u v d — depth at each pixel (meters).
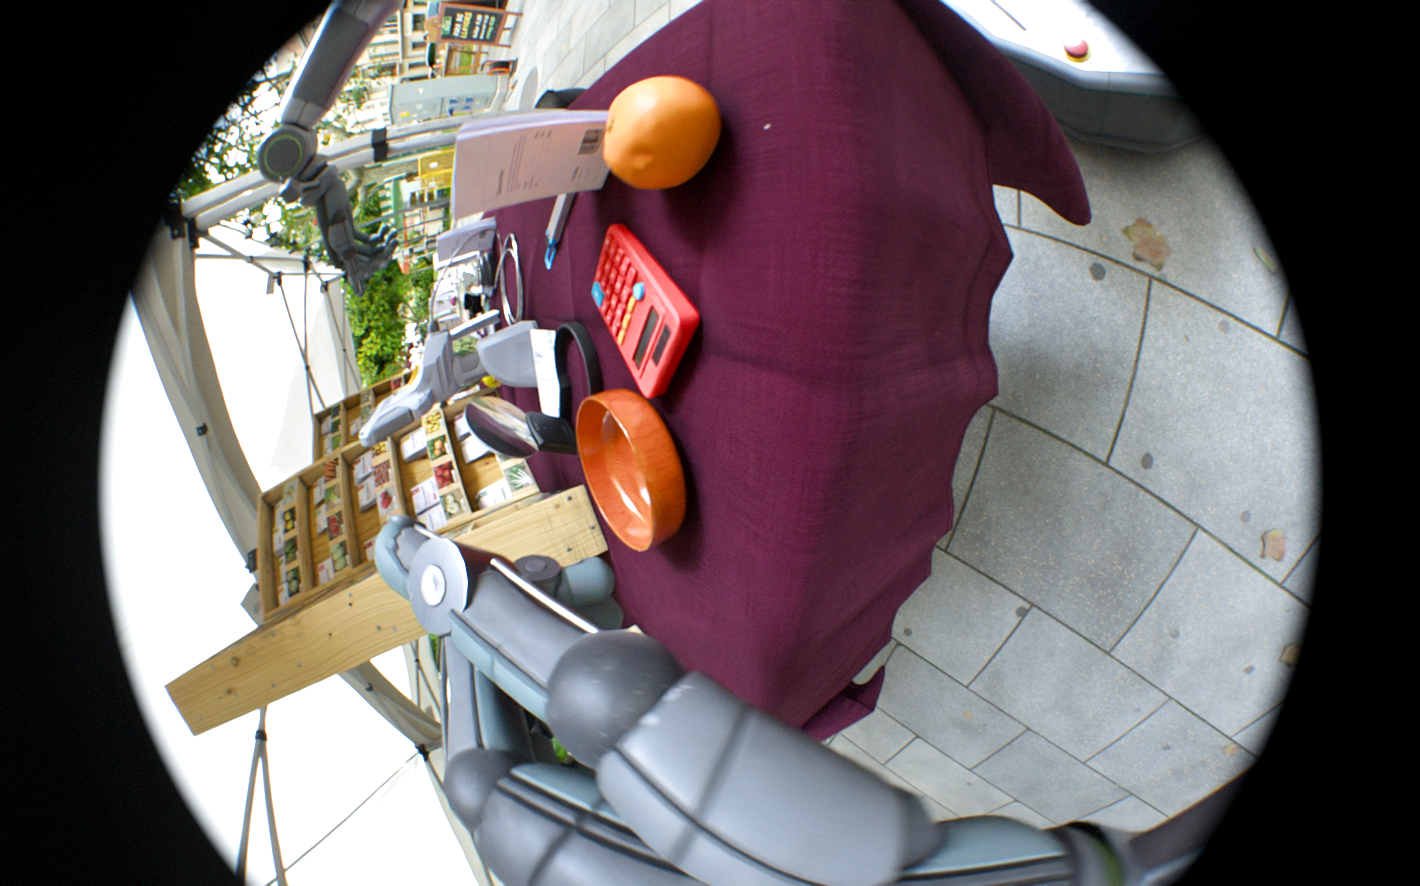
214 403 0.411
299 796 0.430
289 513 0.491
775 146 0.116
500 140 0.126
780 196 0.129
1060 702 0.606
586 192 0.240
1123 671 0.434
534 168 0.165
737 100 0.113
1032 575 0.667
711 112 0.110
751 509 0.227
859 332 0.149
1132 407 0.373
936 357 0.211
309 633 0.244
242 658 0.160
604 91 0.169
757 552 0.237
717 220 0.161
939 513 0.380
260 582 0.377
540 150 0.152
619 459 0.334
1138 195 0.181
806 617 0.253
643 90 0.098
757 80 0.099
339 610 0.279
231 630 0.463
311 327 1.833
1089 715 0.514
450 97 1.668
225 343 0.602
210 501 0.491
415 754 1.459
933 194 0.130
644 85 0.098
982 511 0.752
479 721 0.053
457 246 0.485
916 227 0.136
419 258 38.658
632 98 0.101
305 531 0.526
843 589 0.279
